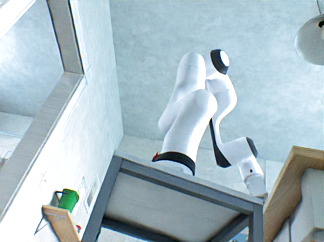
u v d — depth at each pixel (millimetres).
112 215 996
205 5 2918
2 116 4655
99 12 2894
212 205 830
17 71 4046
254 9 2849
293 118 3641
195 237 983
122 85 3837
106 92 3445
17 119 4622
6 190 1967
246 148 1378
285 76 3271
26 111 4590
